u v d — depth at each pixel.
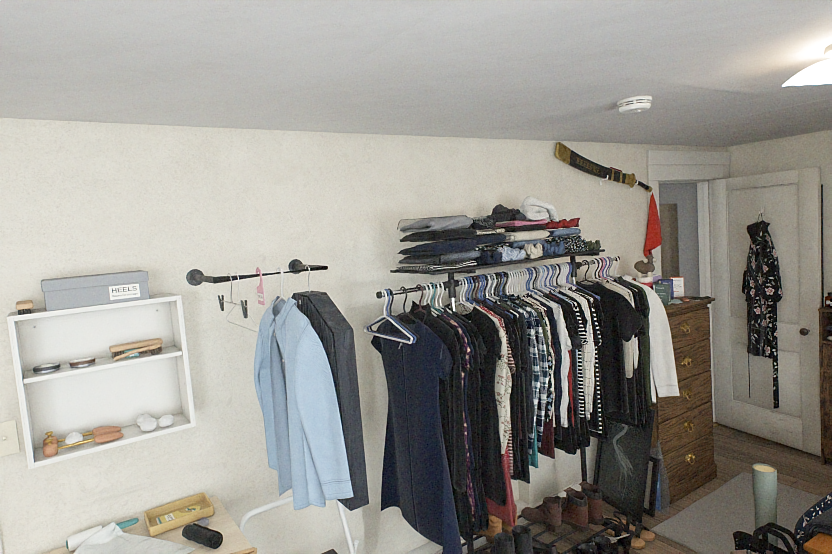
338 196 2.482
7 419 1.829
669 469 3.294
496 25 1.286
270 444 2.226
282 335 1.984
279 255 2.334
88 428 1.954
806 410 3.820
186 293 2.128
